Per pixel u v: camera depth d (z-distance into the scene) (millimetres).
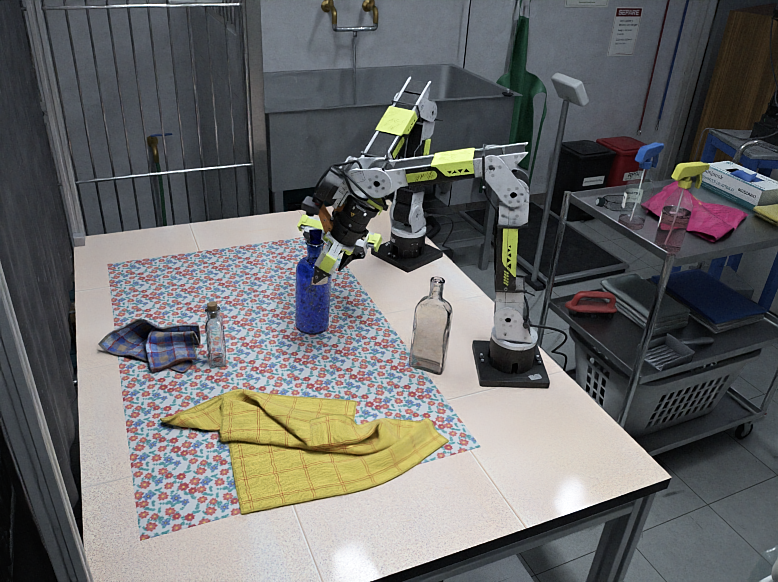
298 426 1163
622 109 4007
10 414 593
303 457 1130
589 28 3626
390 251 1790
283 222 1952
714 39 3874
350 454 1147
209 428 1177
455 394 1309
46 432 639
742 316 2077
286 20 2950
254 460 1123
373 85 3230
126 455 1122
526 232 3607
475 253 3489
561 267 3276
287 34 2982
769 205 1957
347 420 1185
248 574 937
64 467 983
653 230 1811
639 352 1767
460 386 1331
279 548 978
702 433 2115
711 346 1997
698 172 1611
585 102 2706
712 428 2171
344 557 971
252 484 1077
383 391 1304
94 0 2605
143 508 1027
